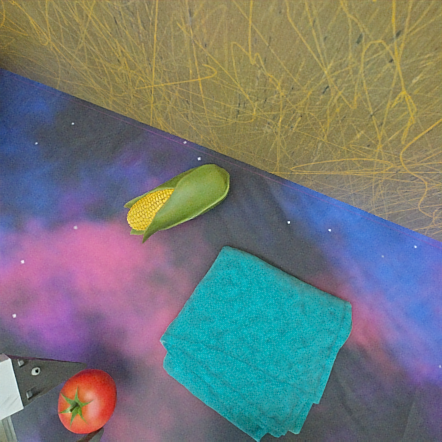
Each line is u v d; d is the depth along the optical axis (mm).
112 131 411
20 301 353
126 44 270
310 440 316
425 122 211
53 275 361
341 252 368
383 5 152
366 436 317
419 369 334
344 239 373
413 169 265
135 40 259
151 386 330
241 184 391
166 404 325
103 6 236
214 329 315
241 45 217
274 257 367
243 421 307
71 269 363
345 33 175
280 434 306
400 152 252
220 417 322
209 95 291
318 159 316
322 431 318
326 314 318
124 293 355
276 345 311
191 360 310
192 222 378
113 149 404
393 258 367
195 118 344
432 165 249
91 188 390
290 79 228
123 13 235
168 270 363
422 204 311
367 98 213
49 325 346
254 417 302
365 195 345
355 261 366
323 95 229
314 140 288
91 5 240
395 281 359
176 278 360
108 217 380
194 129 370
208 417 322
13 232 374
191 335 311
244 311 319
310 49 196
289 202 385
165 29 233
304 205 384
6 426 214
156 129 412
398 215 355
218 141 374
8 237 373
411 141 234
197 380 313
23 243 371
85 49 304
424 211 322
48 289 356
